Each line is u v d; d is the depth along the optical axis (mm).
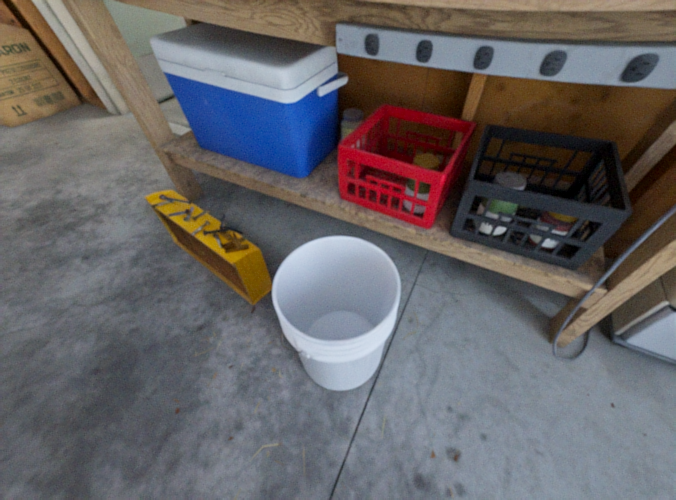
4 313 1080
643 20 463
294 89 882
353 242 806
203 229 1036
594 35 488
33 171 1624
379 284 848
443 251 942
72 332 1026
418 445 802
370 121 1005
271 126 986
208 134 1161
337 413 849
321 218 1397
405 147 1136
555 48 490
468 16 532
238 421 840
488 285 1140
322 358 672
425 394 882
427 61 570
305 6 637
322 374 792
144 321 1046
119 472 782
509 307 1077
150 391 897
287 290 787
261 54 916
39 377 937
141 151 1778
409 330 1014
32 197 1486
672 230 648
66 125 1953
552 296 1110
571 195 997
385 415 844
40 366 958
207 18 758
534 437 821
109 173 1626
